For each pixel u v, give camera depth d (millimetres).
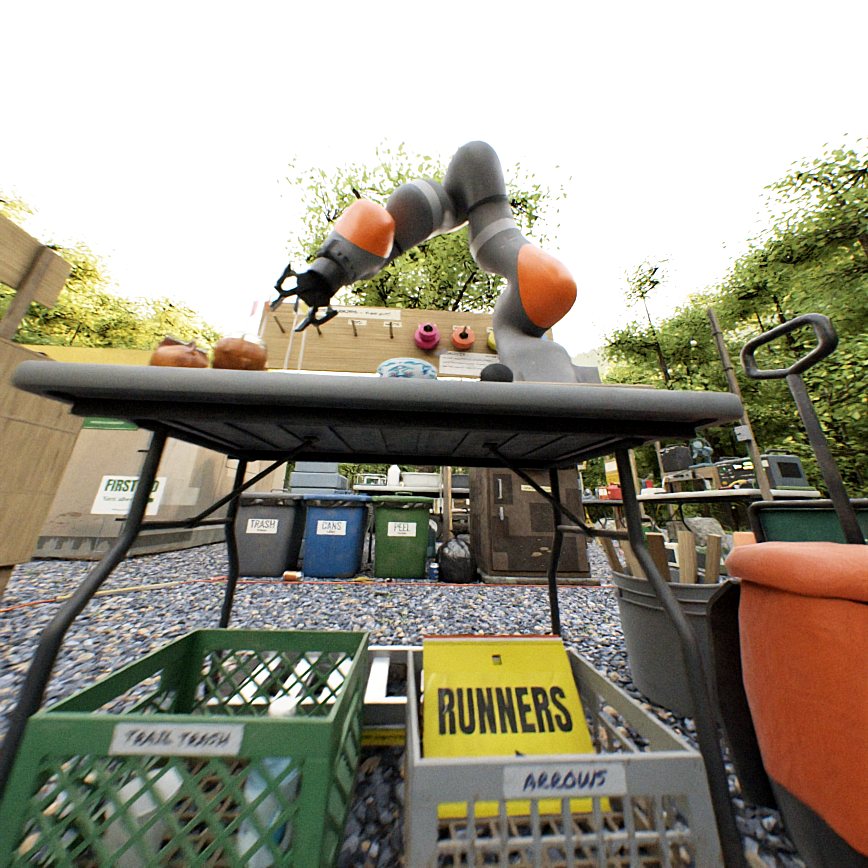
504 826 337
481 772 348
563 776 352
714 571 801
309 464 3031
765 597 458
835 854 359
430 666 592
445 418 541
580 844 337
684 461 3245
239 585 1819
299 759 349
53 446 1478
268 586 1807
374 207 659
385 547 2138
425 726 530
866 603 392
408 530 2178
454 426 537
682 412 505
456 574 1989
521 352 699
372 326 1167
